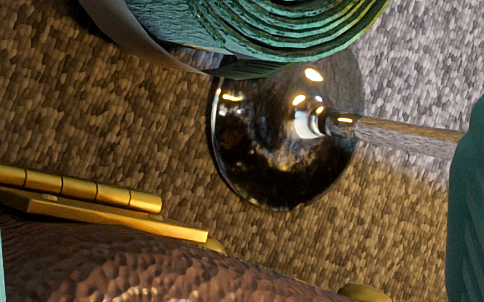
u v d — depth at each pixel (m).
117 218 0.247
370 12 0.334
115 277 0.222
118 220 0.247
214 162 0.361
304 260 0.389
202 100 0.356
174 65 0.324
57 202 0.240
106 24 0.318
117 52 0.336
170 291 0.229
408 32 0.413
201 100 0.356
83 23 0.328
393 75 0.410
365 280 0.408
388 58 0.407
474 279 0.150
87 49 0.329
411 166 0.419
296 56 0.316
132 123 0.341
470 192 0.150
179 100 0.351
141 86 0.342
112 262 0.223
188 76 0.352
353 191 0.401
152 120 0.345
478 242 0.148
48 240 0.224
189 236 0.260
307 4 0.322
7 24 0.313
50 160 0.324
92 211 0.243
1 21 0.311
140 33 0.309
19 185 0.252
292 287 0.257
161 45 0.343
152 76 0.344
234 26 0.304
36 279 0.215
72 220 0.240
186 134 0.354
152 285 0.227
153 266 0.229
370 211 0.407
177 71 0.350
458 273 0.157
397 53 0.410
